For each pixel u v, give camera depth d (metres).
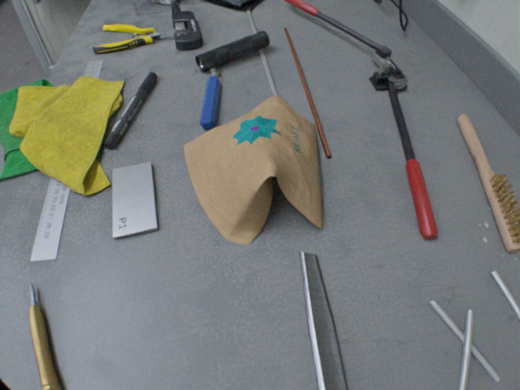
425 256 0.278
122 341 0.214
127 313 0.228
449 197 0.324
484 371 0.212
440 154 0.366
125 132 0.351
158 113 0.376
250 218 0.263
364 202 0.313
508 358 0.217
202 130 0.362
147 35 0.495
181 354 0.213
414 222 0.301
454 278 0.265
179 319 0.229
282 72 0.451
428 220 0.285
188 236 0.275
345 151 0.357
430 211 0.292
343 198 0.314
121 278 0.245
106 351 0.208
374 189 0.324
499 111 0.432
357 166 0.344
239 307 0.239
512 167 0.361
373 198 0.317
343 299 0.249
